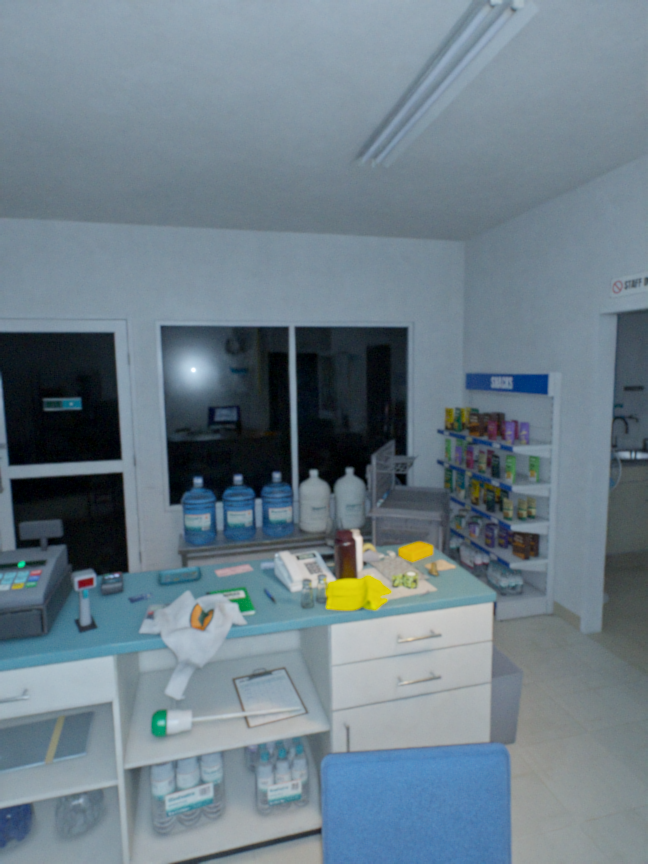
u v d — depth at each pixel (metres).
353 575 2.017
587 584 3.302
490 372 4.088
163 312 4.024
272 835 1.835
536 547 3.602
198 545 3.924
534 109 2.245
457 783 1.129
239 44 1.765
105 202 3.386
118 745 1.663
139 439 4.084
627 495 4.632
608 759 2.285
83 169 2.830
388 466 3.336
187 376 4.176
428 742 1.933
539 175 3.026
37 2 1.550
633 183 2.832
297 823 1.876
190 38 1.729
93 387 3.966
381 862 1.126
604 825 1.958
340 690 1.819
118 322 3.952
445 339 4.638
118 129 2.370
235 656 2.292
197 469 4.277
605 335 3.130
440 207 3.603
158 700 2.008
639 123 2.391
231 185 3.111
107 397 3.999
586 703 2.665
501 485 3.548
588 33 1.735
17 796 1.624
